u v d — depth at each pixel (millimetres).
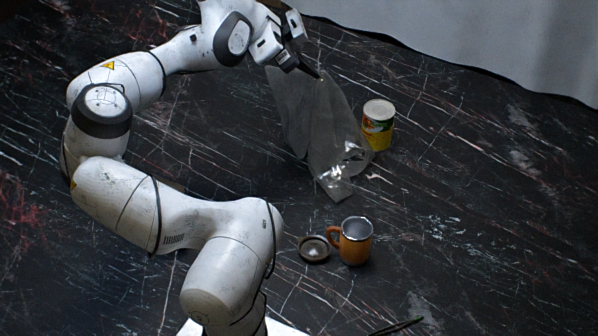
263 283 1926
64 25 2557
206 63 1854
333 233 2036
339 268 1964
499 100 2399
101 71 1633
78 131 1517
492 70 2483
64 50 2474
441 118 2336
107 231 2010
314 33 2577
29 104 2306
